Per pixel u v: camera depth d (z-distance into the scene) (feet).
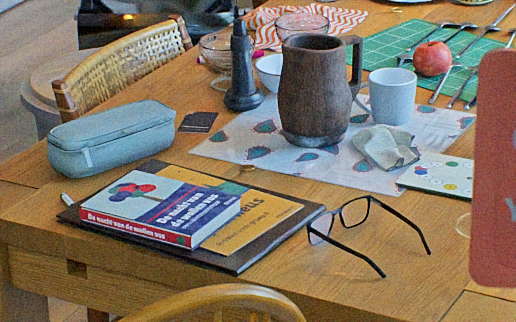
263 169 7.830
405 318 6.370
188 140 8.211
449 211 7.321
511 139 4.526
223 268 6.798
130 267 7.044
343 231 7.142
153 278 6.998
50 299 11.580
